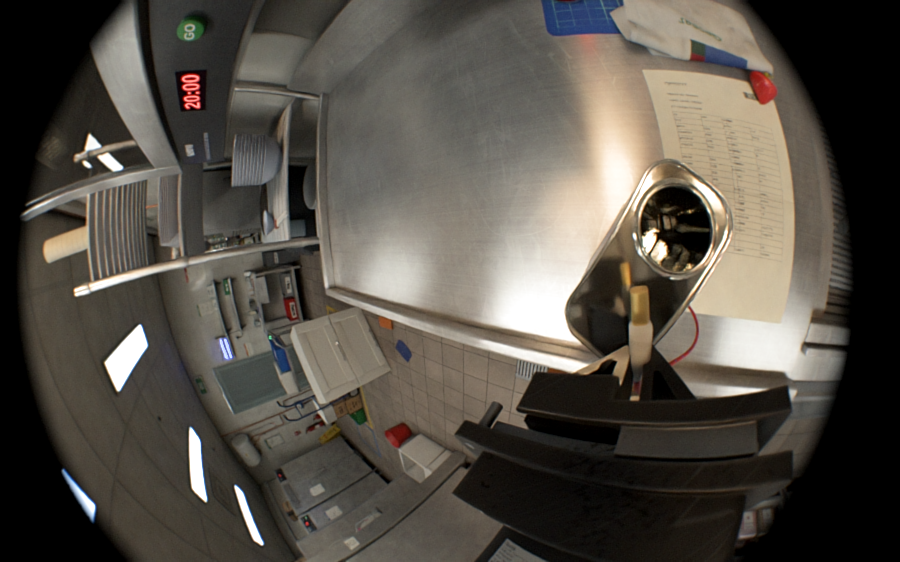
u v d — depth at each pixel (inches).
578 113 8.14
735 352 4.39
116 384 19.22
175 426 48.84
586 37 6.04
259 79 16.25
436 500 52.89
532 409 2.46
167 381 60.18
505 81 9.94
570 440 2.01
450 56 11.50
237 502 62.05
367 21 11.64
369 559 30.59
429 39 12.01
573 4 5.25
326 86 20.96
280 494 119.85
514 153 10.96
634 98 6.00
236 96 17.29
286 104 24.01
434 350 69.77
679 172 2.50
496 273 13.29
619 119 6.92
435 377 72.16
